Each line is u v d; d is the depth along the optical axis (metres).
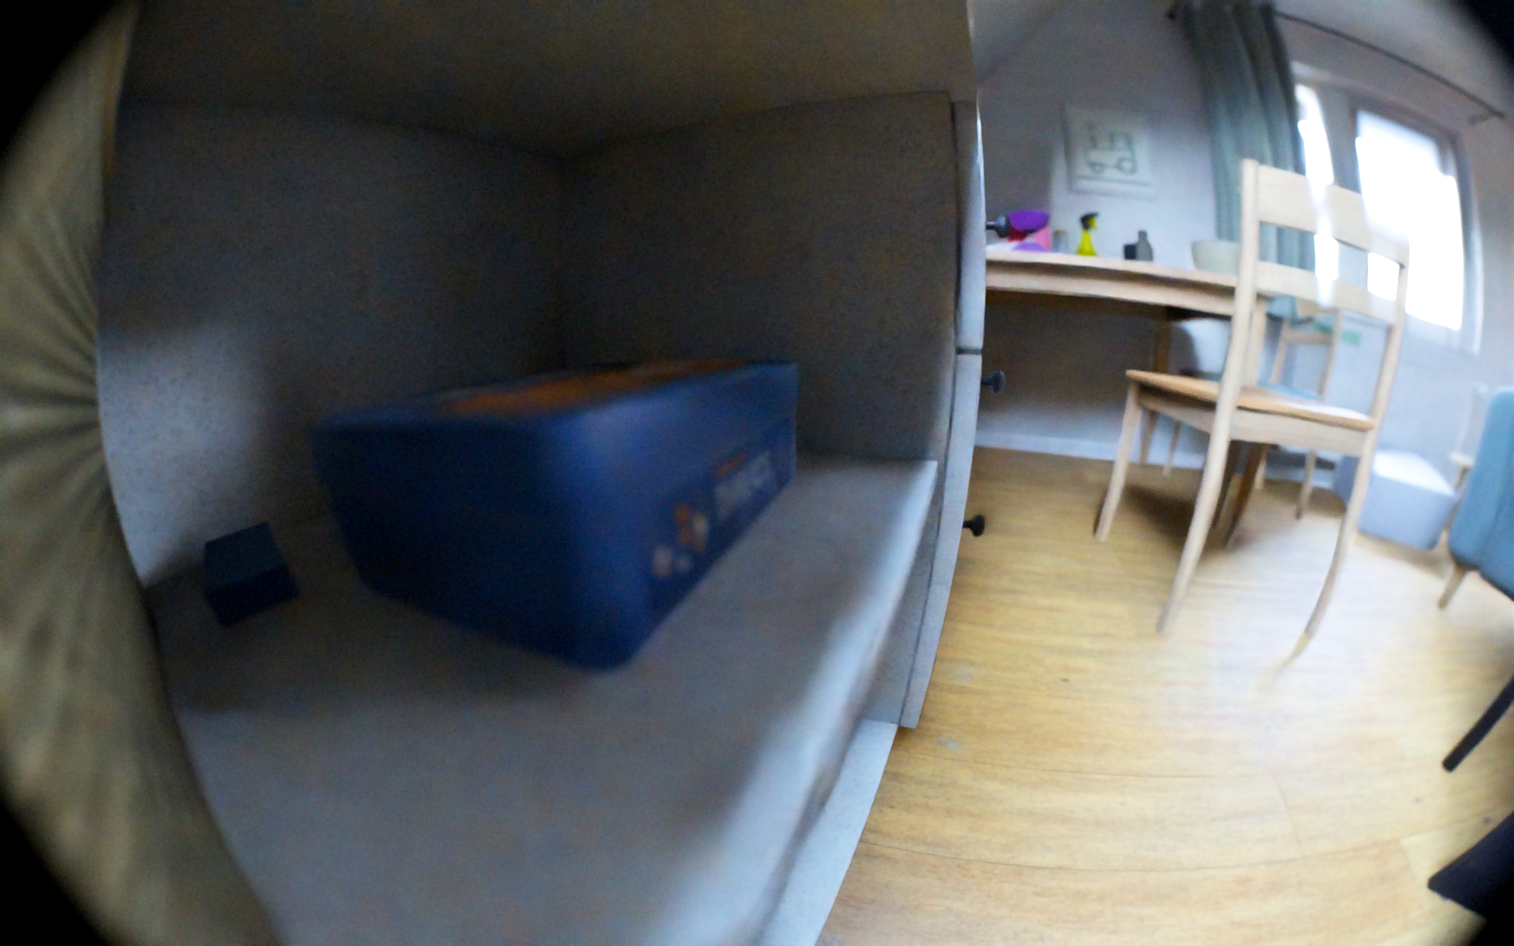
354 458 0.114
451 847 0.059
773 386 0.218
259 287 0.160
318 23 0.073
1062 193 1.428
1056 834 0.336
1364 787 0.227
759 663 0.128
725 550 0.183
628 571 0.118
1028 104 1.317
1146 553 0.920
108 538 0.056
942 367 0.306
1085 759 0.427
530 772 0.083
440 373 0.298
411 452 0.103
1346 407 1.130
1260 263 0.424
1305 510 1.089
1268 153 0.839
